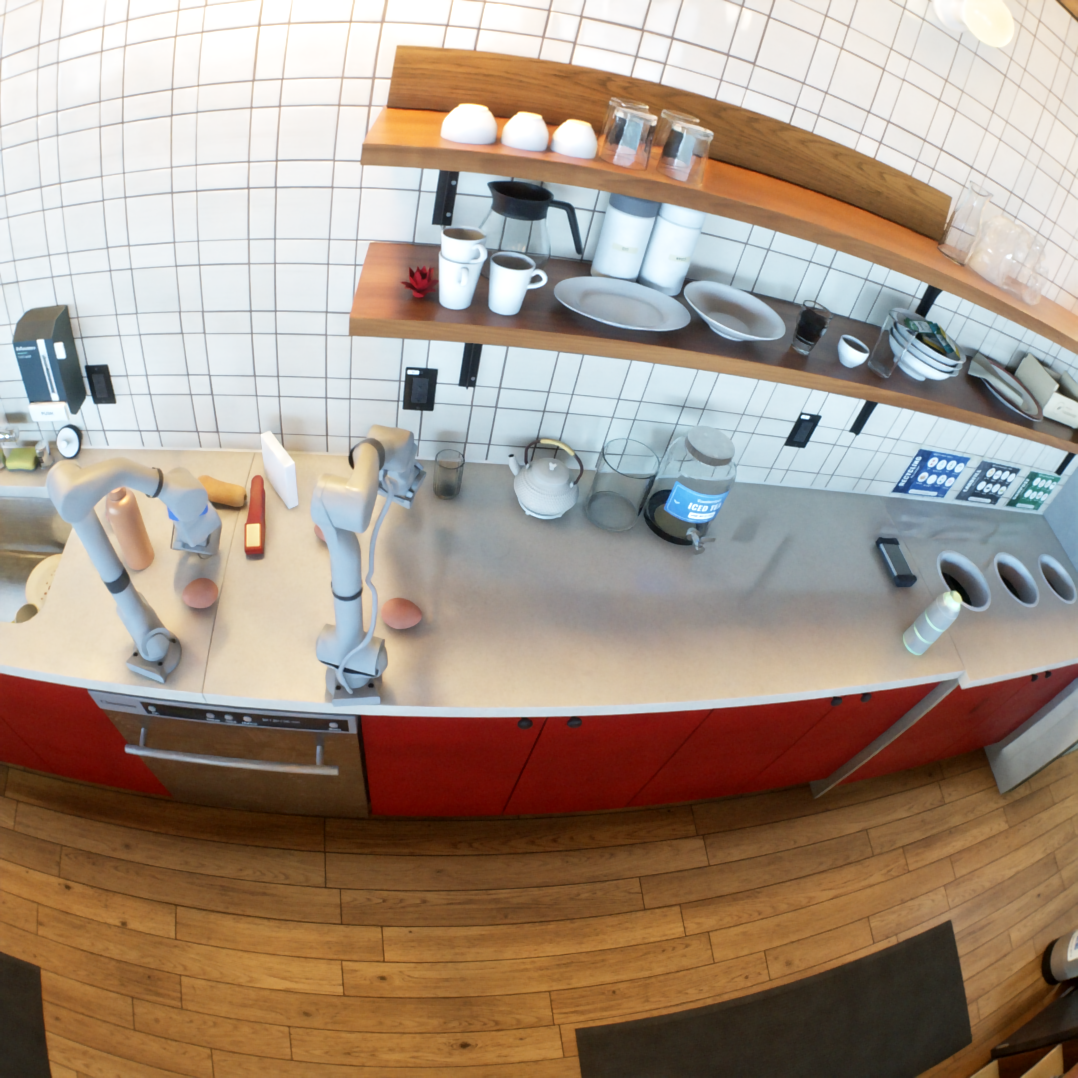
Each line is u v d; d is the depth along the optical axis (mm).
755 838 1934
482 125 785
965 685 1446
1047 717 1979
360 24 810
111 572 854
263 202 1035
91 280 1053
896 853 1936
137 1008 1126
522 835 1828
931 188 1097
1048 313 1154
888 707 1589
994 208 1140
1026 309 1058
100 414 1309
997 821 2060
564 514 1541
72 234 960
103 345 1176
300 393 1382
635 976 1561
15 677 1019
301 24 787
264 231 1081
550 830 1856
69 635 1036
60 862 1340
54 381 1104
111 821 1502
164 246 1049
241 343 1258
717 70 938
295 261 1144
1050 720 1959
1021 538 1949
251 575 1246
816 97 973
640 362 1440
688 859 1855
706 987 1552
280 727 1177
